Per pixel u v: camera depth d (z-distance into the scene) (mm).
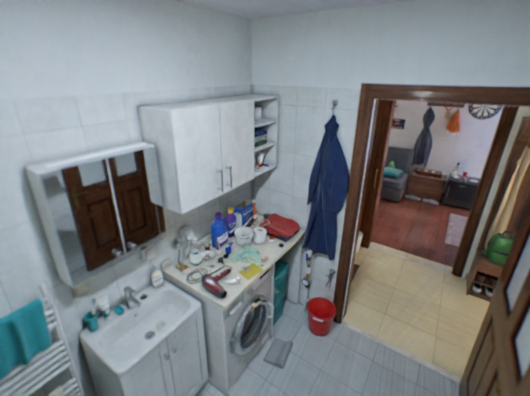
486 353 1754
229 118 1938
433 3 1668
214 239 2364
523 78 1553
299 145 2463
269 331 2630
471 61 1650
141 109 1683
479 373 1797
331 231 2449
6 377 1367
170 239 2155
